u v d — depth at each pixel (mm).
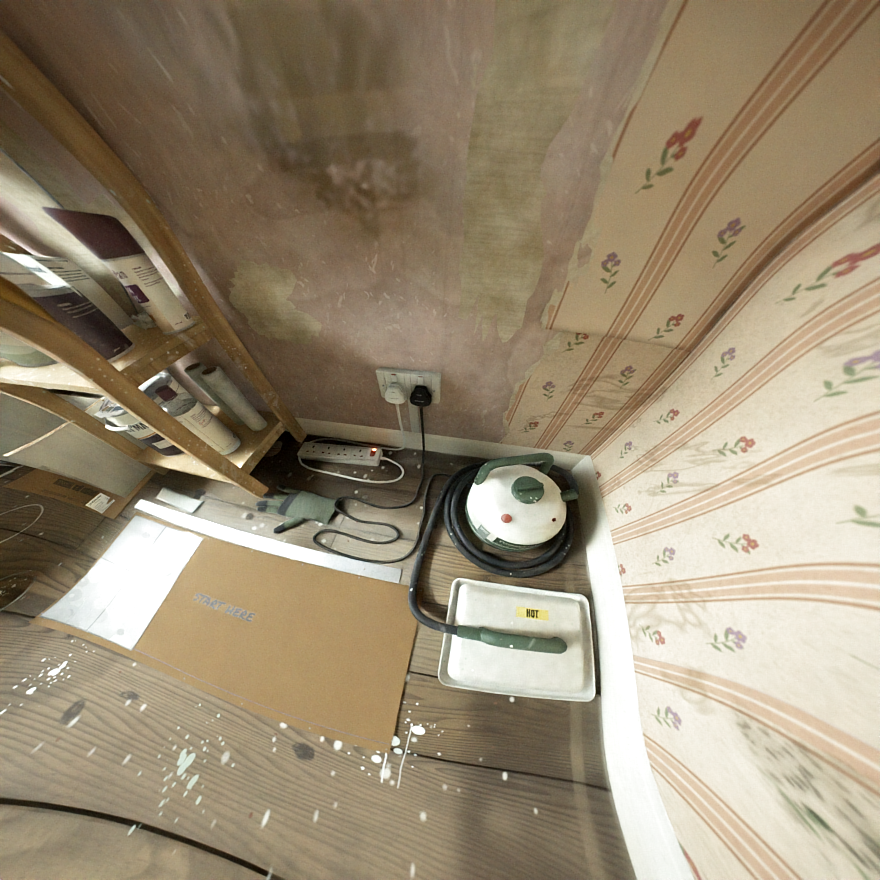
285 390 637
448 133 199
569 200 236
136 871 260
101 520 570
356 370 536
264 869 256
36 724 326
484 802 282
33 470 674
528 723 351
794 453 202
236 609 461
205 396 727
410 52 163
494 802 282
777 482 215
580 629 433
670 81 157
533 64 159
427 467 735
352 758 312
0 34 201
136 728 318
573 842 264
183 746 307
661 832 236
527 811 276
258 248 331
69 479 654
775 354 227
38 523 550
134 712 329
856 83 158
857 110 164
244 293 403
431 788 291
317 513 610
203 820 271
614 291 312
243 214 287
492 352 442
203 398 739
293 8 161
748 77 155
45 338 213
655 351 374
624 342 374
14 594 438
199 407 499
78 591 441
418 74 169
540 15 148
